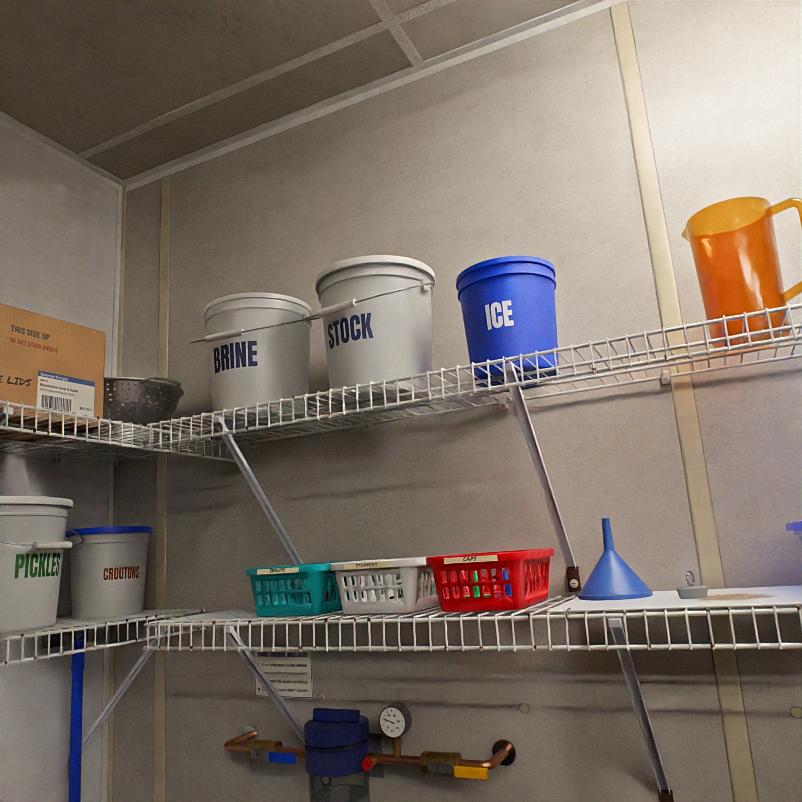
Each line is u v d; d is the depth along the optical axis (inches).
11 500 48.02
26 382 47.57
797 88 46.83
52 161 68.08
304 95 63.55
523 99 56.07
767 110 47.46
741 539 43.66
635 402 48.03
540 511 49.64
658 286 48.62
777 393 44.19
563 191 53.13
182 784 59.15
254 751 51.28
